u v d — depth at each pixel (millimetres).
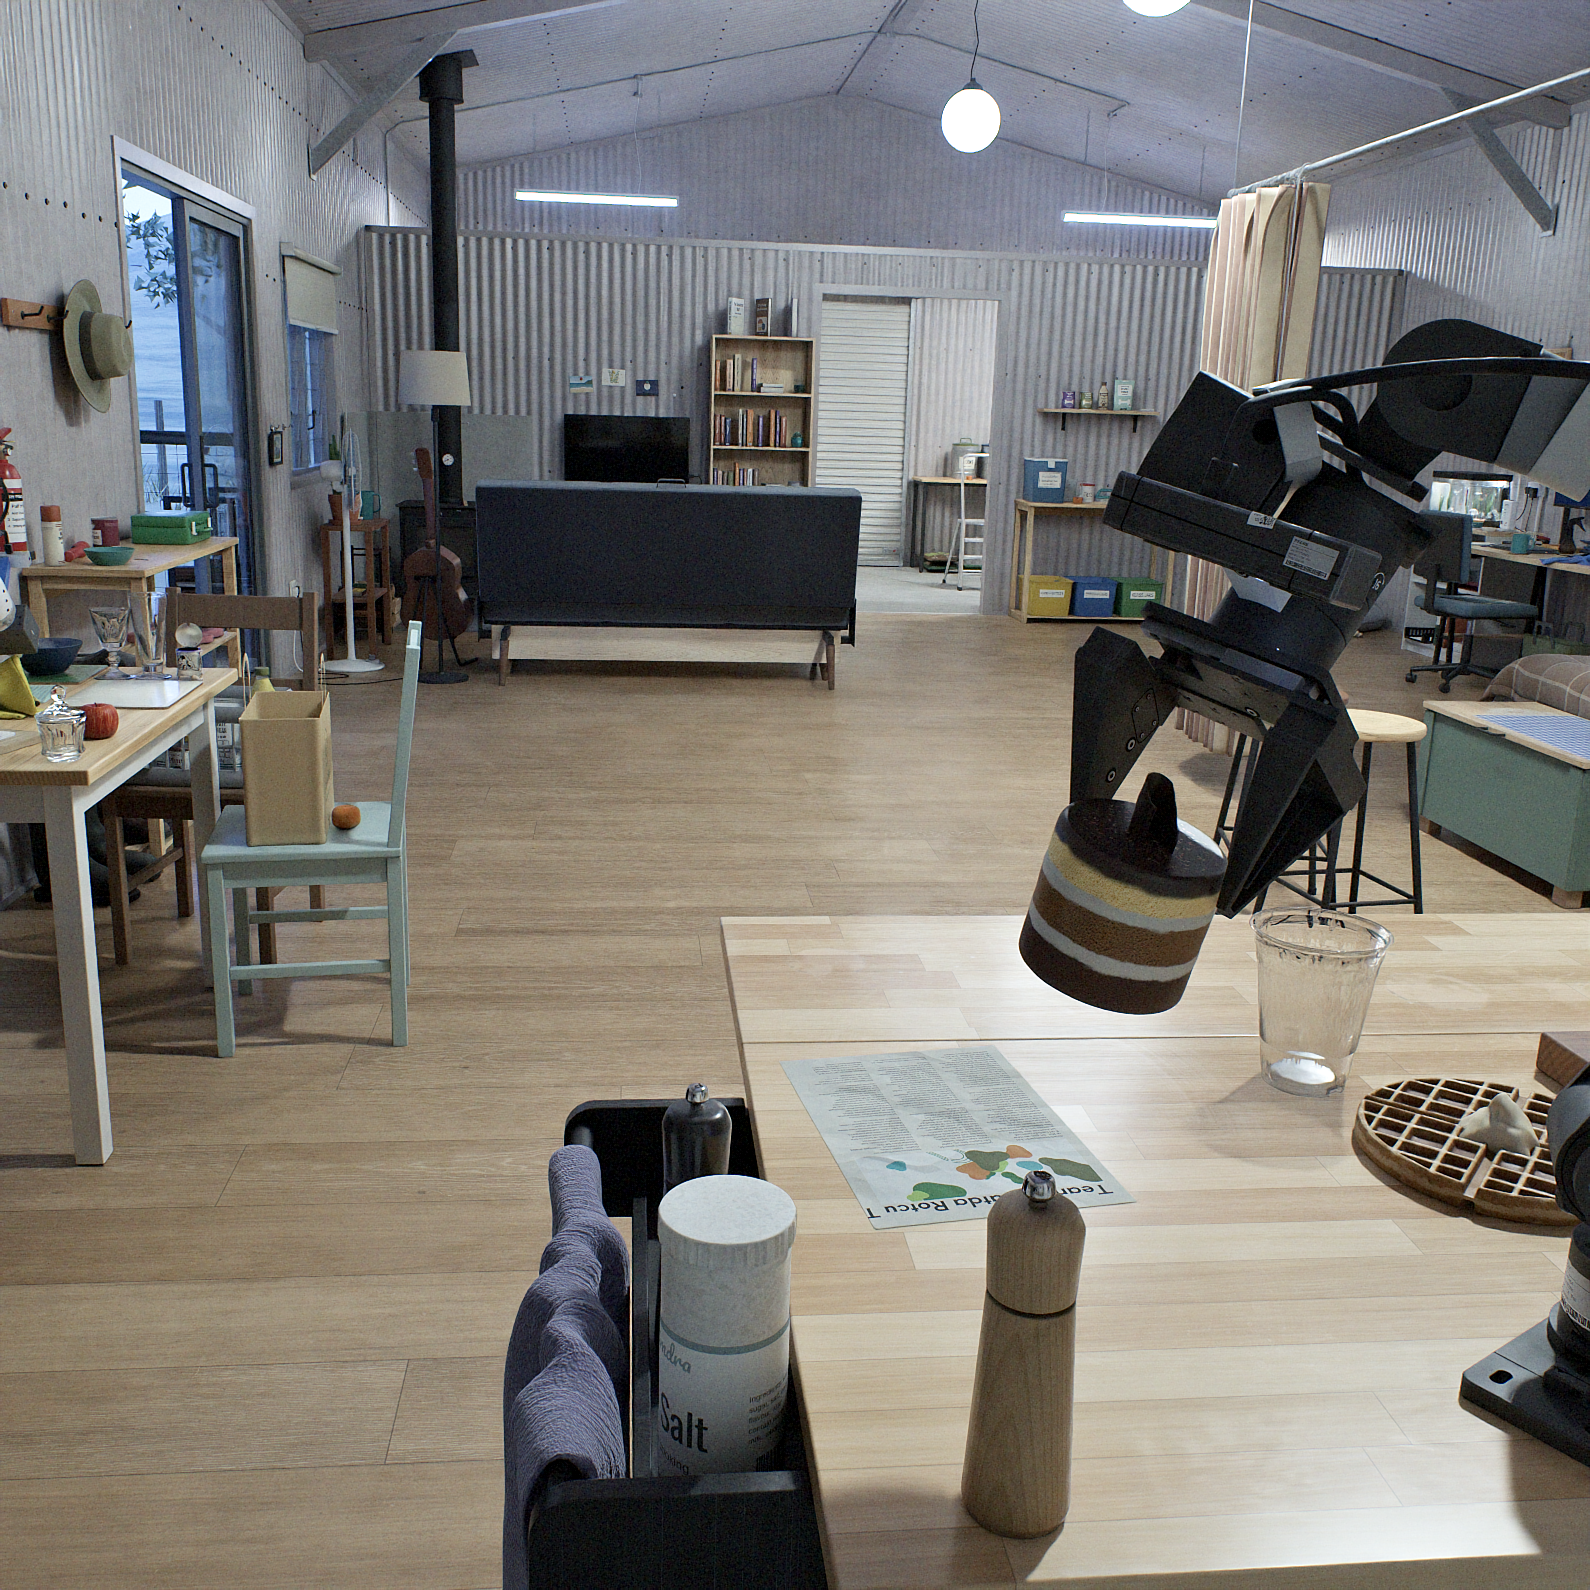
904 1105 1049
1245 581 710
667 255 9812
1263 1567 638
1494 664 8844
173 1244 2507
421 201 12187
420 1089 3093
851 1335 788
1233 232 5511
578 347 9884
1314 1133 1027
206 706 3415
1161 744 6579
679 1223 726
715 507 7262
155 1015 3416
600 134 12350
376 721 6543
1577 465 677
